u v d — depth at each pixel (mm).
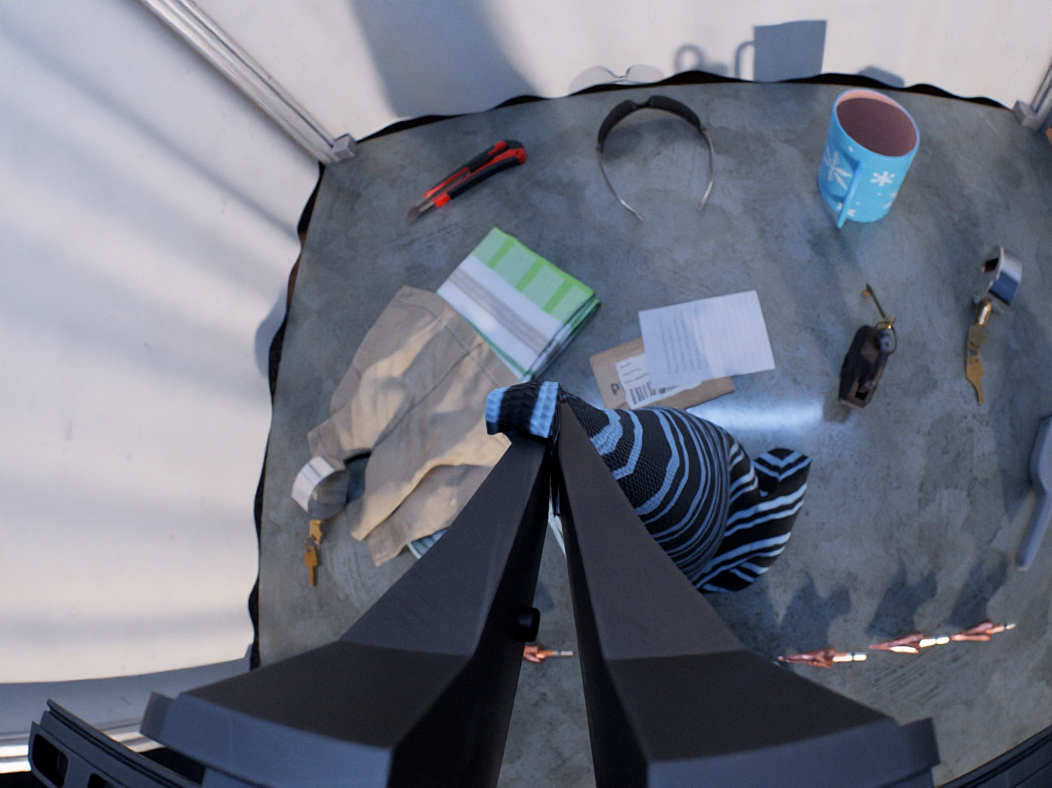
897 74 465
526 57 567
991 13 292
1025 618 311
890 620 376
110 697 354
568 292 540
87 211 368
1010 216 404
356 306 650
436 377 562
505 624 68
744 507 436
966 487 378
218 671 525
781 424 460
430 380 563
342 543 576
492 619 60
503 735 74
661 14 489
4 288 284
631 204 563
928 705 332
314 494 524
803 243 490
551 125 626
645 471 143
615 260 553
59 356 349
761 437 464
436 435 531
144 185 445
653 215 551
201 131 520
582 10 493
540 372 545
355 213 695
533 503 81
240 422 601
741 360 486
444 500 519
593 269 558
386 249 657
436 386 556
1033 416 359
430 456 514
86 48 314
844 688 374
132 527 431
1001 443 371
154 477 477
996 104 528
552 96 636
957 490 381
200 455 540
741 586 429
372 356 604
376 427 560
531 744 455
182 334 529
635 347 520
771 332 483
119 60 364
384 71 607
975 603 344
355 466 594
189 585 499
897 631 371
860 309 456
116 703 358
